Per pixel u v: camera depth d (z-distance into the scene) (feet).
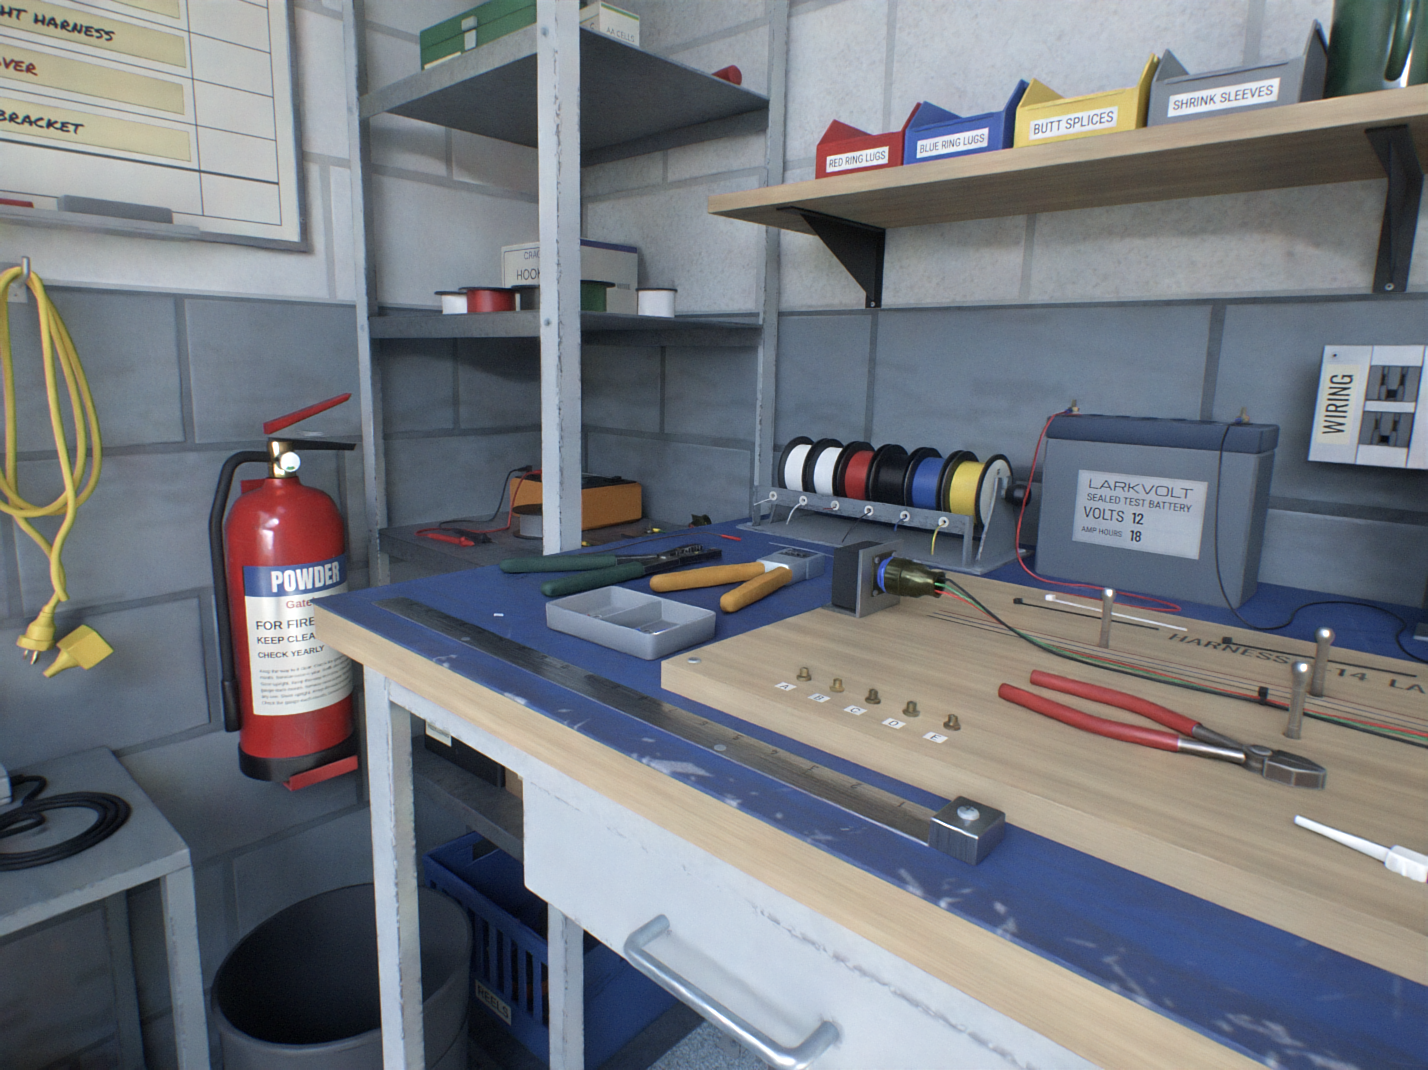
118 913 3.647
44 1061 3.598
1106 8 2.923
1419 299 2.460
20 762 3.394
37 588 3.359
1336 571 2.665
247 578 3.523
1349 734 1.468
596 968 3.890
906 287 3.551
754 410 4.187
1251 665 1.804
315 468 4.102
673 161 4.360
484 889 4.869
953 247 3.392
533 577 2.630
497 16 3.542
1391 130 1.956
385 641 2.074
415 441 4.472
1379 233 2.500
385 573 4.360
